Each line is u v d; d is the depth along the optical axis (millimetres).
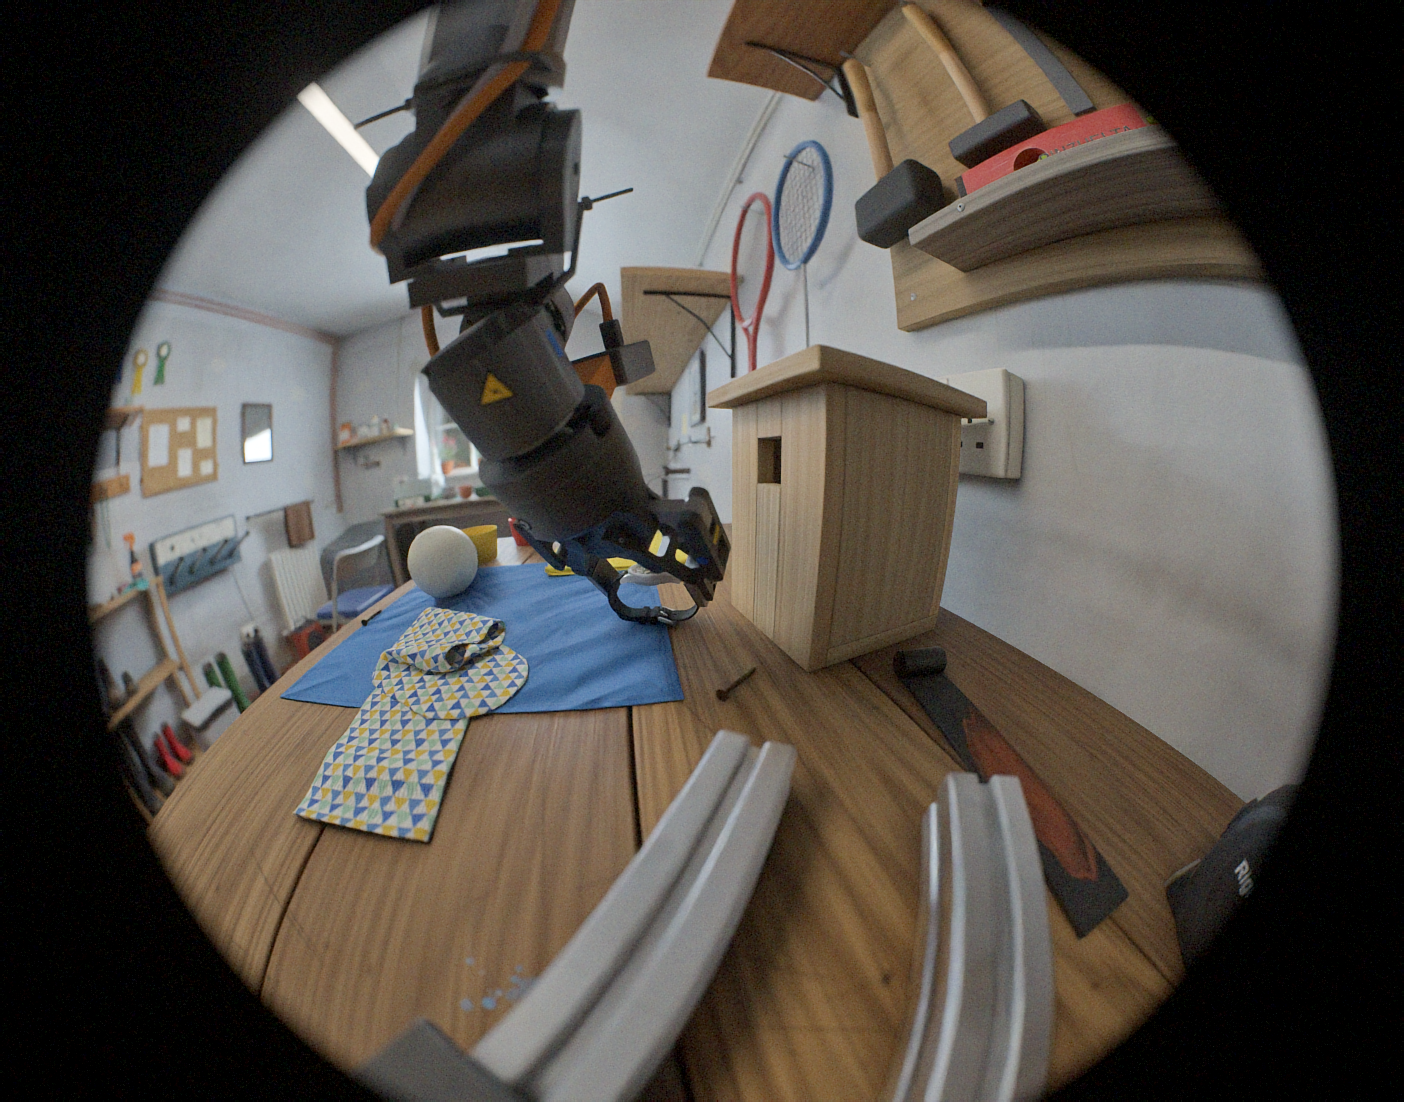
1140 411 105
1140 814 57
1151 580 114
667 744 156
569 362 132
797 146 308
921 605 241
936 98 95
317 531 1708
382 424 1914
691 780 103
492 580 377
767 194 525
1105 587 151
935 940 51
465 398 104
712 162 633
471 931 57
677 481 2252
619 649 239
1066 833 70
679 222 990
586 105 409
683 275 707
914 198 167
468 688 175
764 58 163
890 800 116
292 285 677
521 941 59
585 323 2234
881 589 217
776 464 282
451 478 2318
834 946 63
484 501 1994
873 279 332
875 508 196
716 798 96
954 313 228
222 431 636
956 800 82
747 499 264
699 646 247
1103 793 79
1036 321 161
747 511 267
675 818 88
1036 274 133
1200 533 76
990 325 206
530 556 493
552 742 151
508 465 139
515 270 81
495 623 254
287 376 1111
